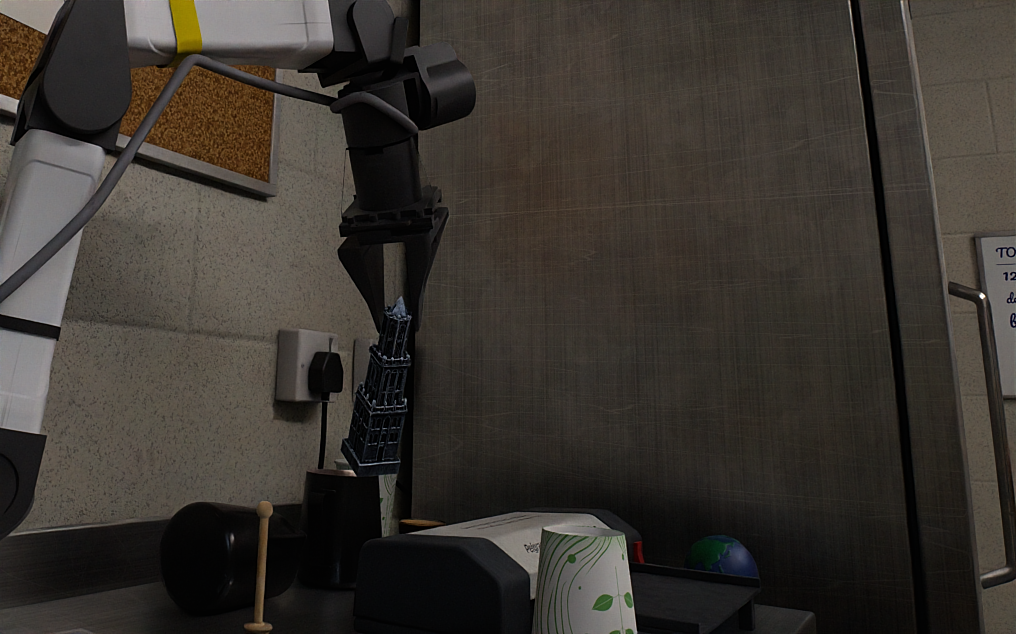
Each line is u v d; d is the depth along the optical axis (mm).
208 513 804
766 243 1110
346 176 1316
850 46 1109
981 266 2527
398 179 783
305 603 850
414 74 799
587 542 581
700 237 1157
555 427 1204
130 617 765
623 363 1174
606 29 1301
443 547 711
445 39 1455
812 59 1131
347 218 785
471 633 681
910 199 1032
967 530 926
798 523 1016
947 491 944
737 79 1179
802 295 1073
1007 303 2472
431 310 1351
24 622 728
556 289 1250
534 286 1269
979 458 2431
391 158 780
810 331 1058
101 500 889
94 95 642
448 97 808
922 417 974
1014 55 2614
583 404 1190
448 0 1470
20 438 582
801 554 1007
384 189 784
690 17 1235
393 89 776
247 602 815
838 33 1120
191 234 1040
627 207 1221
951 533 932
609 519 947
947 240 2603
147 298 973
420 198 800
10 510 570
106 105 645
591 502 1153
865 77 1110
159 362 975
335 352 1144
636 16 1280
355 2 771
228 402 1055
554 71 1332
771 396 1065
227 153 1089
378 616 727
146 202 989
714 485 1076
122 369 932
